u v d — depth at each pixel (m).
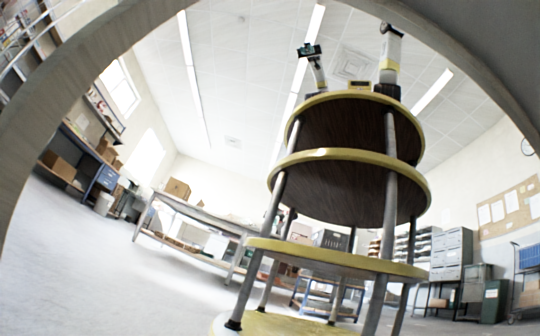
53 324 0.190
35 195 0.963
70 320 0.253
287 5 1.959
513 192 1.365
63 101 0.070
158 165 5.959
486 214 1.803
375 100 0.508
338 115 0.612
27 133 0.052
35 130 0.057
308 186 0.612
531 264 0.622
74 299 0.351
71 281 0.431
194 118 4.826
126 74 3.376
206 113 4.494
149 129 4.955
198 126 5.107
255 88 3.412
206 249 5.238
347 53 2.293
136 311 0.545
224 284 2.050
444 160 3.145
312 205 0.743
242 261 5.773
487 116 1.891
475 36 0.195
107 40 0.082
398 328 0.387
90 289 0.480
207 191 6.621
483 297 1.156
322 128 0.691
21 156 0.050
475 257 1.754
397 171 0.402
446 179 2.994
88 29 0.071
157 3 0.104
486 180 1.969
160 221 5.383
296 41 2.394
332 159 0.450
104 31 0.077
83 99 2.428
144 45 3.011
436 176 3.324
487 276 1.279
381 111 0.523
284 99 3.442
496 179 1.755
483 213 1.872
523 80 0.171
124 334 0.359
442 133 2.665
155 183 6.081
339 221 0.818
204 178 6.809
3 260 0.190
